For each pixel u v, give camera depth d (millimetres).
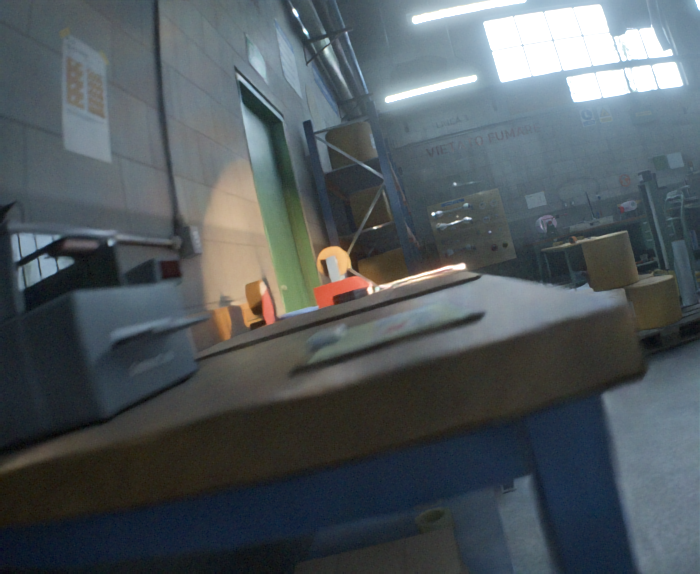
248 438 247
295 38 4107
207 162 1691
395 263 3851
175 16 1467
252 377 363
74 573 572
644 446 2237
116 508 240
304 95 4095
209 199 1660
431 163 8345
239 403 259
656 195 4720
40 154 715
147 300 431
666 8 8567
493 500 1703
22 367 305
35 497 231
